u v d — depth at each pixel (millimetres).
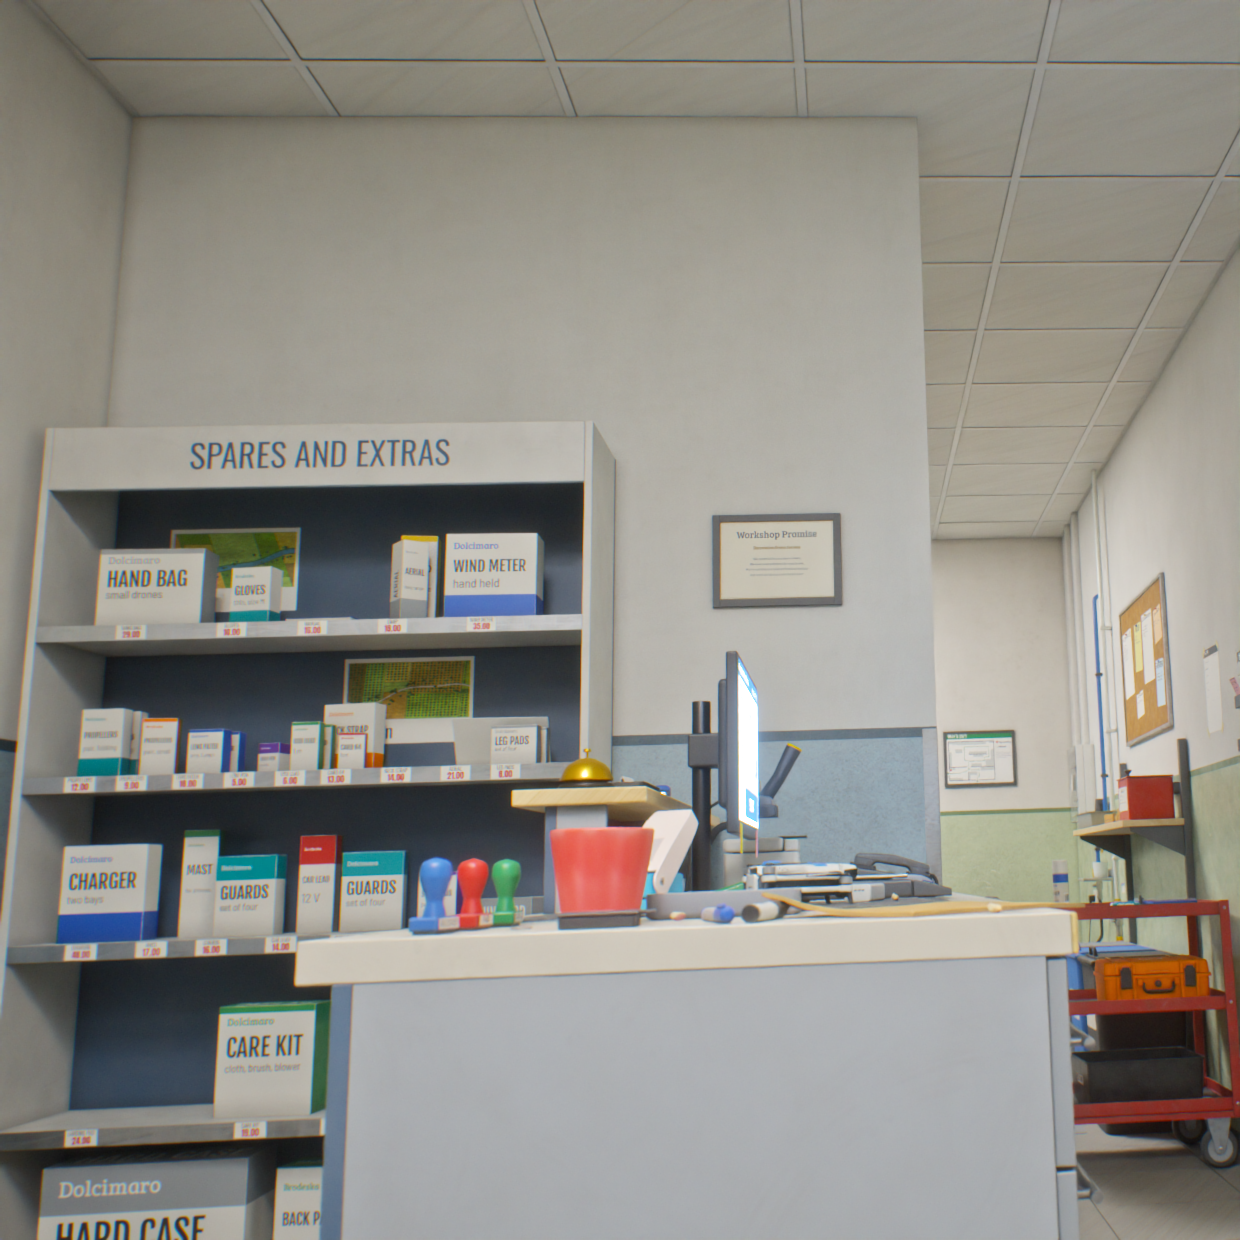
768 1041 1298
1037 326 5347
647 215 3729
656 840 1841
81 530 3299
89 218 3466
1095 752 7698
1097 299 5115
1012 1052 1310
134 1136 2922
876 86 3682
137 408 3542
